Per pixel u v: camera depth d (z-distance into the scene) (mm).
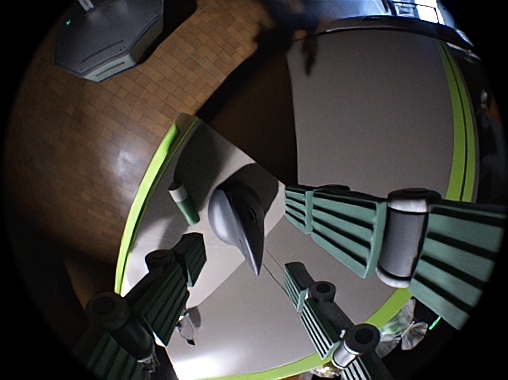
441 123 89
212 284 238
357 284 122
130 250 115
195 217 132
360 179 181
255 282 214
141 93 489
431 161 103
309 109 308
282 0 495
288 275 76
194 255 64
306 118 303
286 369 86
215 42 542
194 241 69
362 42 271
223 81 689
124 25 151
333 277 148
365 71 234
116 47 188
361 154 193
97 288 614
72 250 414
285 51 614
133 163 614
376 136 182
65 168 328
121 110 464
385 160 161
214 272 219
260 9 505
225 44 573
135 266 126
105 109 404
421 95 122
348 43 315
